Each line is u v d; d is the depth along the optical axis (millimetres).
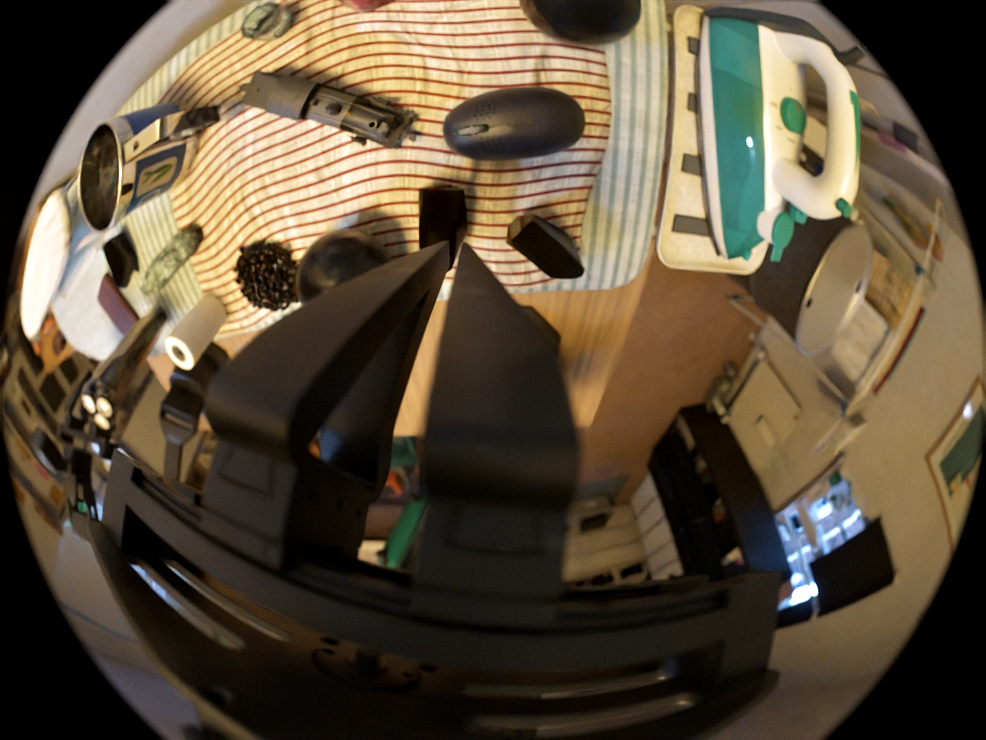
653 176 226
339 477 54
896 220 357
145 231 168
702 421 1913
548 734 1507
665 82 159
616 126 194
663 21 111
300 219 223
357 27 113
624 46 138
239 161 168
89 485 123
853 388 846
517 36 138
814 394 1148
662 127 192
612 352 599
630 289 501
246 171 176
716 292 1358
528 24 129
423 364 575
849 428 634
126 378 170
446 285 292
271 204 205
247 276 231
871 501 618
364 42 126
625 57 146
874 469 644
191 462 816
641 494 2766
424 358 565
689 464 1780
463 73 160
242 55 94
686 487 1763
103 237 132
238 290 255
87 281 155
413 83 161
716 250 291
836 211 113
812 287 476
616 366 1662
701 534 1501
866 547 547
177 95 87
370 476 76
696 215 274
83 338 205
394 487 1799
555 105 157
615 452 2328
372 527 3048
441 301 489
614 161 217
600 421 2004
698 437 1824
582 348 585
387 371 79
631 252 281
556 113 161
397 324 70
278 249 230
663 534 2289
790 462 1324
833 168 93
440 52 144
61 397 612
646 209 249
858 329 557
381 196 224
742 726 489
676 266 305
